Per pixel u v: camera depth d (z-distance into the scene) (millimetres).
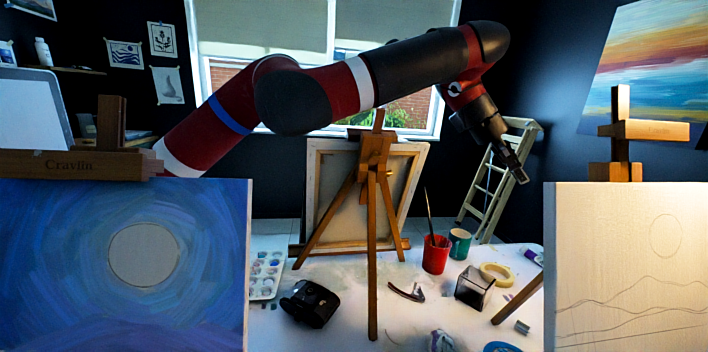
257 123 544
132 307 253
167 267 257
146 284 254
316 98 362
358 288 742
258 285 709
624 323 358
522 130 2305
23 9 1574
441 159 2745
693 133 1234
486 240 2322
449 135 2671
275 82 361
